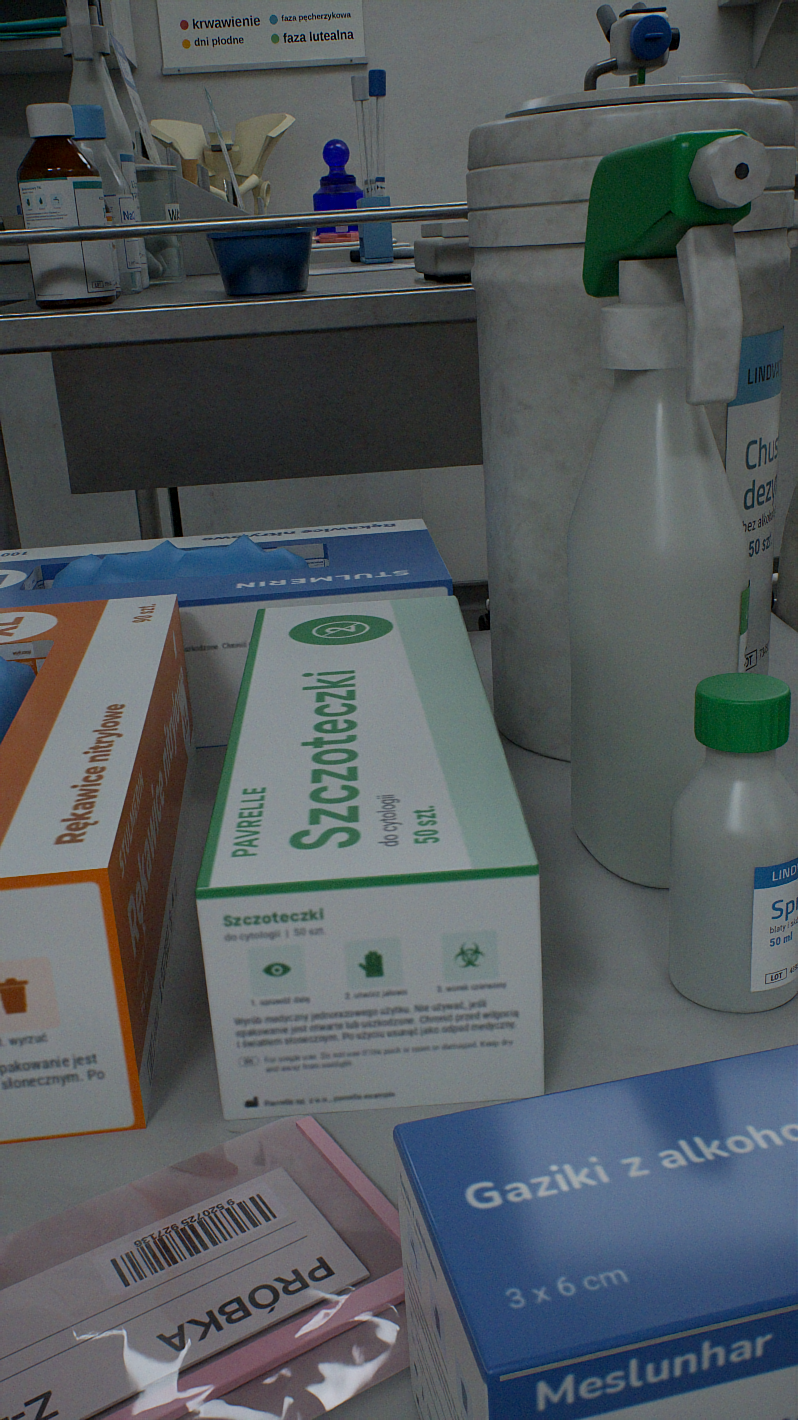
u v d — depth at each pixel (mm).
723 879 344
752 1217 202
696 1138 219
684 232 361
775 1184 208
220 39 2771
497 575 531
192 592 557
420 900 308
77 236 741
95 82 948
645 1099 230
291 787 357
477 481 3126
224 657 555
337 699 422
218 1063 322
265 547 628
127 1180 309
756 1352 188
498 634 542
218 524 2726
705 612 392
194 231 744
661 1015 359
